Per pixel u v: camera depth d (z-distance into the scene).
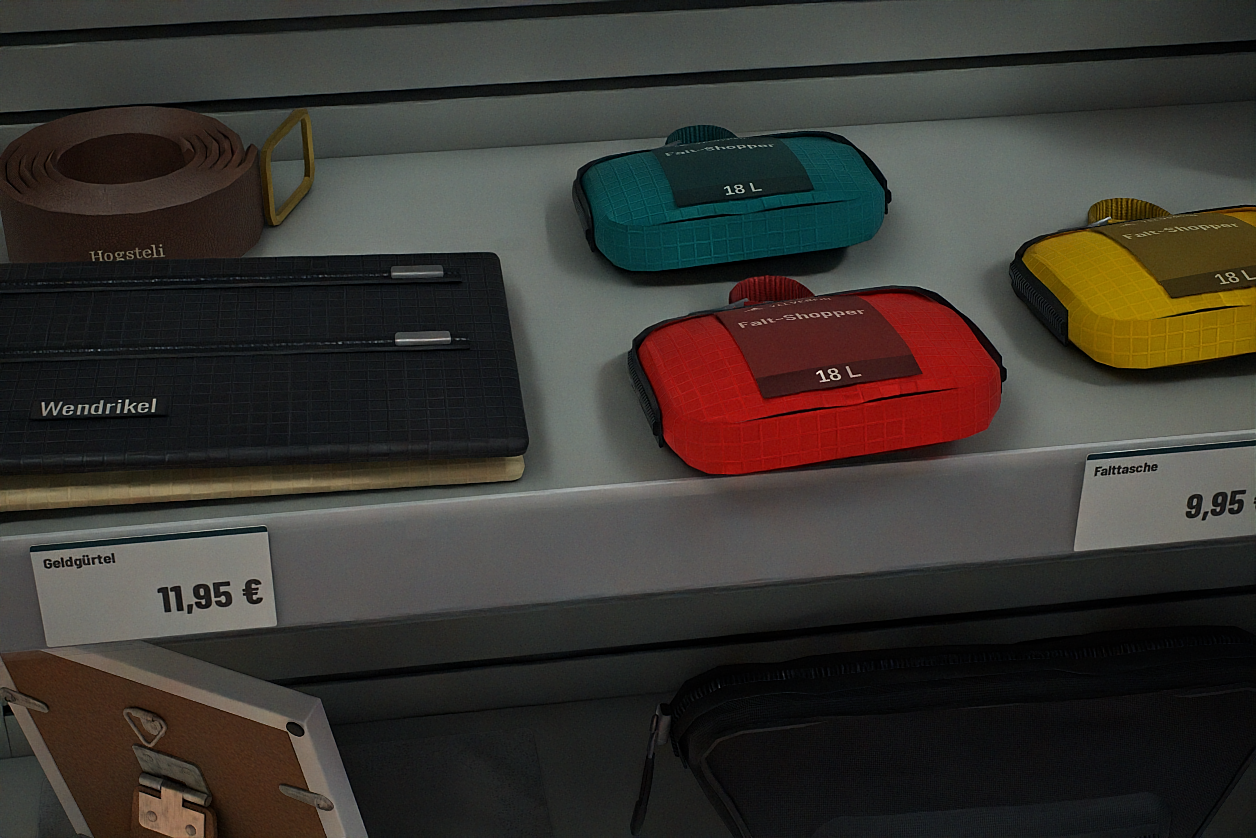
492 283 0.713
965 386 0.633
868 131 0.873
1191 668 0.833
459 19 0.840
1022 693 0.824
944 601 1.026
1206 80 0.897
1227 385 0.696
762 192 0.746
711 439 0.628
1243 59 0.895
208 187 0.743
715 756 0.816
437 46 0.832
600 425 0.672
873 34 0.860
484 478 0.639
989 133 0.872
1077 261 0.720
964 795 0.830
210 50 0.818
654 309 0.739
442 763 0.978
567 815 0.950
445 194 0.819
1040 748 0.826
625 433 0.668
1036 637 1.049
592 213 0.766
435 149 0.855
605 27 0.840
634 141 0.863
